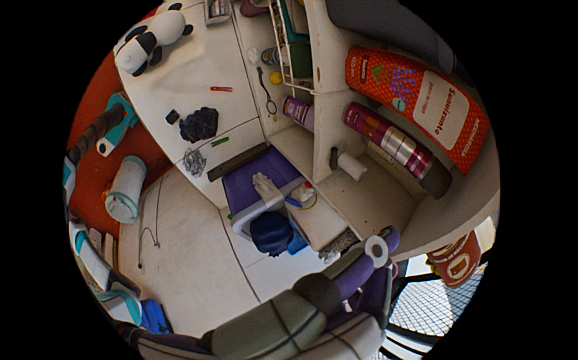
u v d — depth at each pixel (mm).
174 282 485
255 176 479
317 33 91
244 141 524
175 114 278
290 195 442
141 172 839
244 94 384
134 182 692
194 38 150
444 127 69
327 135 253
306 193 400
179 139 361
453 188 98
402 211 281
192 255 583
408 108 107
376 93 137
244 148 548
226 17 120
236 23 166
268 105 444
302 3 69
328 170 360
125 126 462
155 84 186
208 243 617
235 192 467
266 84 378
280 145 497
